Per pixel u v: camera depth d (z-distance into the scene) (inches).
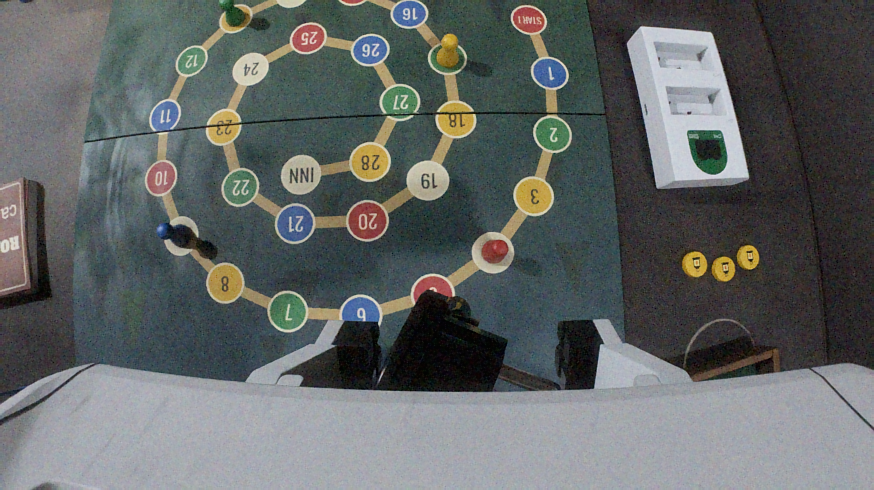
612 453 2.80
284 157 11.82
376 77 12.21
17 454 2.49
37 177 11.49
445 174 11.97
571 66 12.54
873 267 12.85
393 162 11.94
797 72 14.82
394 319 11.46
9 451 2.48
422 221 11.79
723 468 2.52
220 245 11.46
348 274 11.54
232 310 11.28
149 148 11.67
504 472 2.72
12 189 10.87
